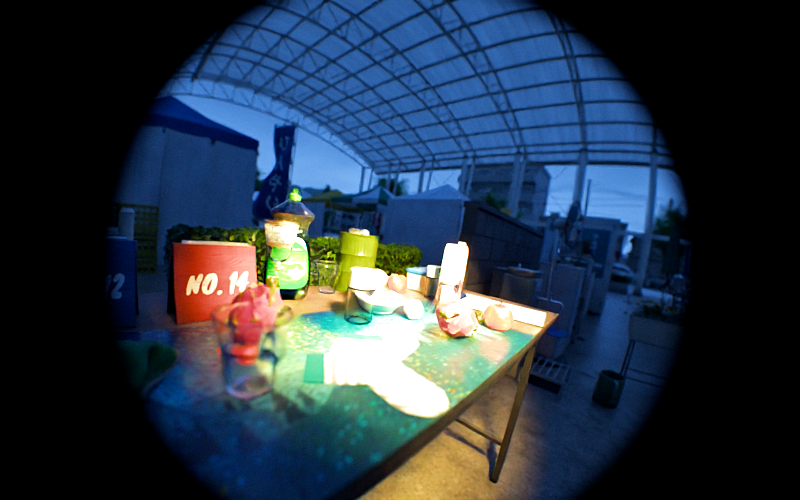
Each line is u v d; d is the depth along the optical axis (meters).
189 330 0.374
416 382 0.336
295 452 0.199
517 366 1.818
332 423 0.243
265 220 0.501
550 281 2.261
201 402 0.231
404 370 0.362
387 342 0.451
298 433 0.222
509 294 1.865
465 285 2.029
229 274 0.463
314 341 0.421
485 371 0.399
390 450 0.219
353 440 0.225
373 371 0.341
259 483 0.162
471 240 1.988
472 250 2.012
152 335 0.330
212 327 0.403
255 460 0.182
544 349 2.155
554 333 2.162
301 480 0.174
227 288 0.458
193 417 0.208
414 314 0.597
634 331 1.713
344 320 0.541
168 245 0.927
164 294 0.507
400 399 0.294
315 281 1.450
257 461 0.182
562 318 2.379
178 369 0.272
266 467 0.178
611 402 1.428
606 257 4.386
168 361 0.260
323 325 0.497
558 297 2.409
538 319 0.767
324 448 0.210
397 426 0.253
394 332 0.504
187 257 0.403
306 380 0.302
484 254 2.200
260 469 0.175
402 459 0.266
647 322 1.649
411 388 0.320
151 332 0.337
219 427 0.206
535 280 1.752
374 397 0.297
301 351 0.380
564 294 2.373
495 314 0.599
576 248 2.818
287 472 0.178
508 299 1.870
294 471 0.181
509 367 0.536
